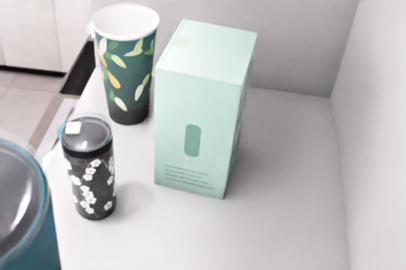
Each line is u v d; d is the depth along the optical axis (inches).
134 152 26.21
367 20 24.40
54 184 24.02
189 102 20.43
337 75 30.11
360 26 25.71
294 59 29.77
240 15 28.11
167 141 22.31
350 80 26.67
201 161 22.66
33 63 131.46
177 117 21.16
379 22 22.23
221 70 19.82
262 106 30.12
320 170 26.35
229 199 24.30
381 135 20.17
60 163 25.13
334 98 30.19
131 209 23.30
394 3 20.21
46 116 71.11
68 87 76.42
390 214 17.77
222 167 22.60
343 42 28.49
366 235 20.23
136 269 20.84
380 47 21.71
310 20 27.77
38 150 65.63
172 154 22.82
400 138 17.85
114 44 23.31
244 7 27.72
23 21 122.10
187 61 20.10
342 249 22.49
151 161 25.82
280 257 21.92
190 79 19.60
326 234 23.10
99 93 29.77
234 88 19.37
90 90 29.93
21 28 123.69
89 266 20.71
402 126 17.80
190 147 22.21
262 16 27.98
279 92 31.37
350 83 26.59
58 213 22.69
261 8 27.63
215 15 28.30
